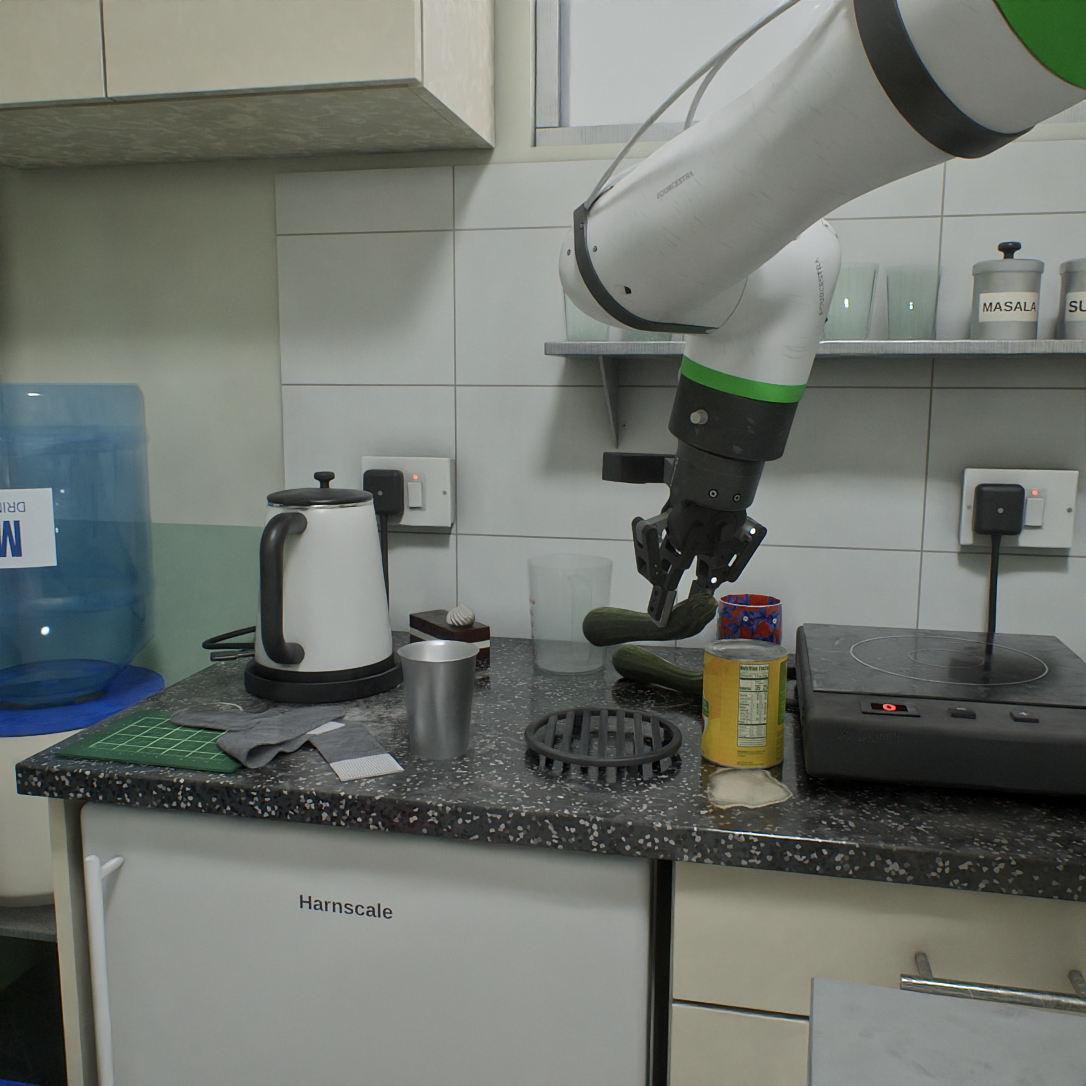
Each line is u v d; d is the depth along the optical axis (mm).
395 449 1396
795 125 562
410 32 1016
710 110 1296
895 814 828
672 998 870
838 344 1102
